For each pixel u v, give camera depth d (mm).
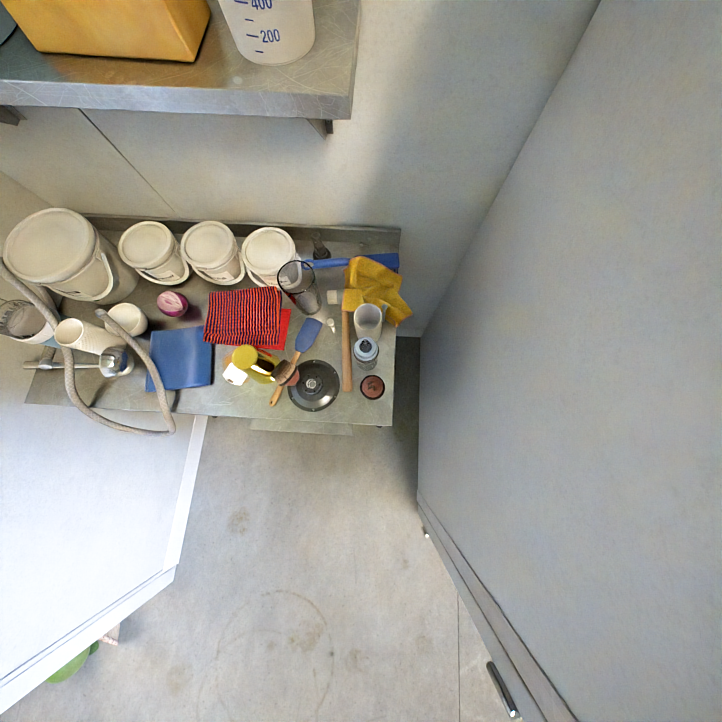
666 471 240
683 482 227
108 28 306
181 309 749
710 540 207
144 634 1330
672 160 250
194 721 1251
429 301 1246
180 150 605
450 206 712
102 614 1021
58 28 310
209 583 1381
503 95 472
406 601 1362
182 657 1308
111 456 1022
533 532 428
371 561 1404
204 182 684
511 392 521
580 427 343
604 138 331
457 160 590
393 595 1369
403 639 1325
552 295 414
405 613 1350
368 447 1539
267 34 299
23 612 783
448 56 427
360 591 1373
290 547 1420
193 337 747
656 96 269
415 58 432
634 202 286
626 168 298
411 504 1468
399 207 725
